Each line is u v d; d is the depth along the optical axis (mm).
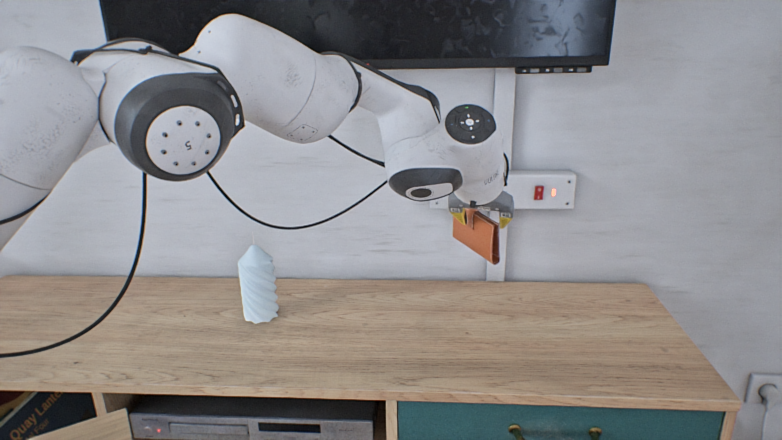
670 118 1139
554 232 1241
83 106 518
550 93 1139
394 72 1147
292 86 614
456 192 908
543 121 1159
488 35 1041
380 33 1054
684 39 1087
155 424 992
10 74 485
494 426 919
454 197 984
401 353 1001
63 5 1149
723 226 1209
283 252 1306
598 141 1166
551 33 1032
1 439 1067
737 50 1087
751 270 1239
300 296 1217
